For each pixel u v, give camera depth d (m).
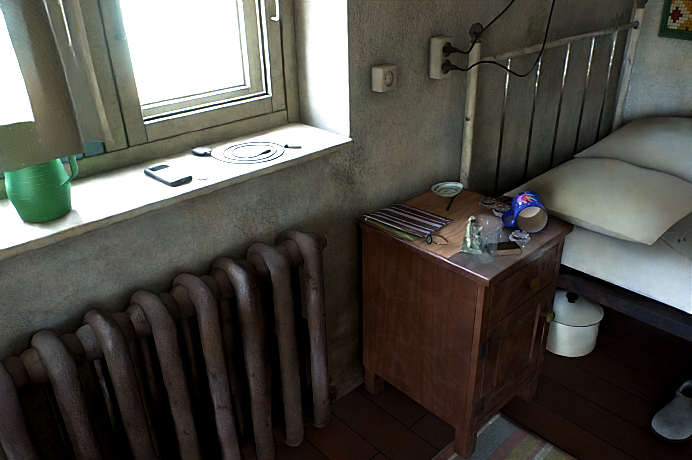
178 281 1.145
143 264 1.170
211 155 1.315
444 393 1.546
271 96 1.496
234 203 1.280
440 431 1.681
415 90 1.581
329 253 1.556
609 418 1.711
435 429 1.688
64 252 1.049
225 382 1.197
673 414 1.646
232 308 1.270
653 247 1.574
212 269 1.222
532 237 1.455
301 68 1.513
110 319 1.019
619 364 1.926
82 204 1.091
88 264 1.088
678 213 1.601
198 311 1.108
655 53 2.358
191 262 1.251
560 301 1.984
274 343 1.368
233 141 1.424
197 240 1.243
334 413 1.756
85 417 0.992
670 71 2.338
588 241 1.621
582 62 2.209
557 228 1.497
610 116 2.566
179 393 1.120
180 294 1.110
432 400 1.596
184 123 1.348
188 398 1.144
